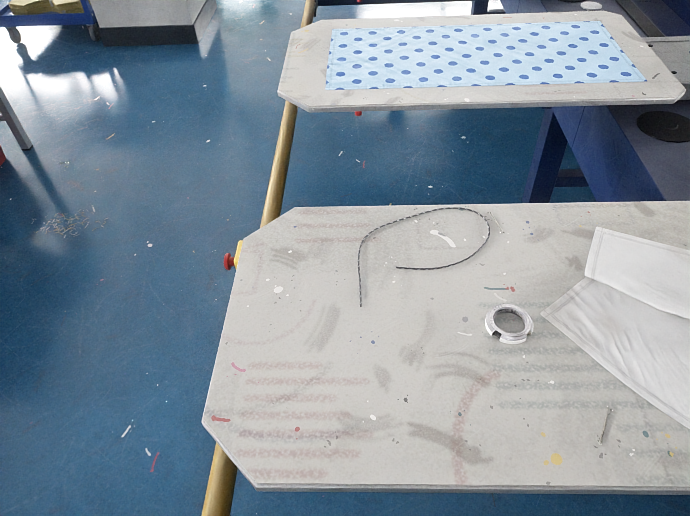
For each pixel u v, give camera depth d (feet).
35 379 5.476
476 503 4.441
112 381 5.421
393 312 2.336
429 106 3.588
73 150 8.464
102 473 4.752
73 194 7.654
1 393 5.375
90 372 5.508
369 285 2.453
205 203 7.386
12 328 5.961
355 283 2.466
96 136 8.731
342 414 2.004
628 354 2.133
